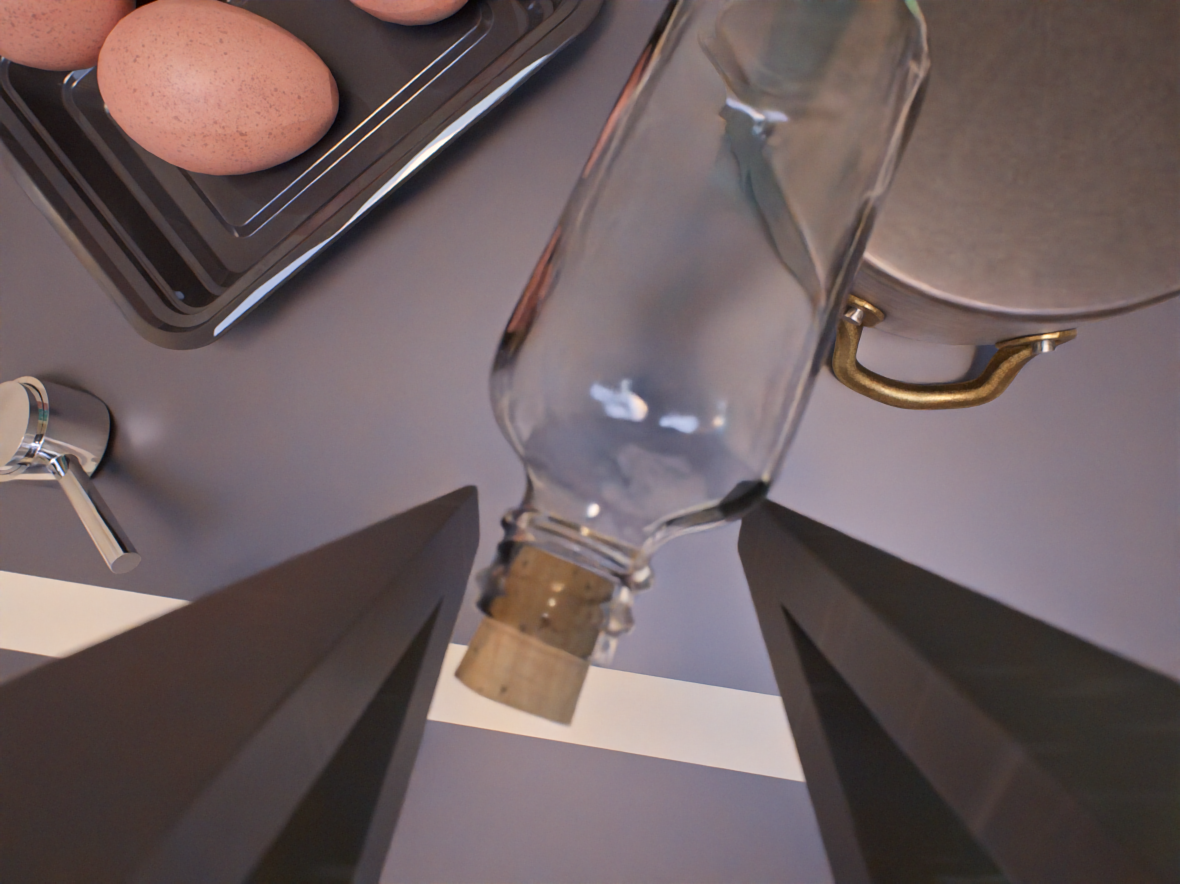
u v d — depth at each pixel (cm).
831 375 30.1
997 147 22.1
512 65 26.3
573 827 31.9
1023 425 29.7
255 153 27.2
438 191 30.6
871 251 22.5
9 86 28.7
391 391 31.2
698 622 31.0
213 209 31.0
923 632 6.4
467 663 8.5
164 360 31.8
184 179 31.2
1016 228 22.2
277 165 30.6
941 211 22.3
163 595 32.4
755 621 30.9
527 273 30.6
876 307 25.5
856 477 30.2
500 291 30.7
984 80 22.0
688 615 31.0
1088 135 21.9
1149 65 21.6
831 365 30.0
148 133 25.9
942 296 22.5
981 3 21.9
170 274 29.3
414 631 8.0
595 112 30.0
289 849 6.9
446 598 9.2
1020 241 22.2
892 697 6.5
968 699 5.4
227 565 32.1
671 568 30.9
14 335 32.1
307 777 5.5
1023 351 26.7
